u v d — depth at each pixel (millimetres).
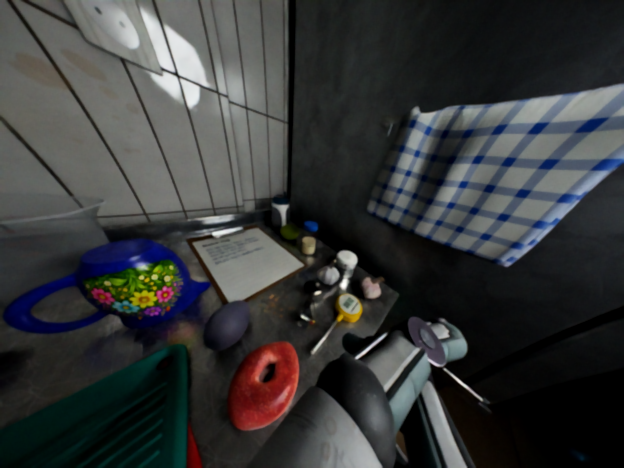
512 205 232
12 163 295
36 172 308
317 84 474
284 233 519
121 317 240
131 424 169
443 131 264
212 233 484
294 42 534
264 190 682
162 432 166
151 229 414
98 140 328
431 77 301
